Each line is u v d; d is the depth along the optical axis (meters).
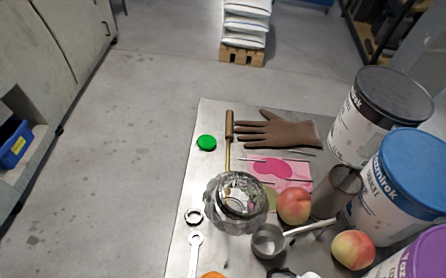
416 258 0.353
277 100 2.121
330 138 0.709
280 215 0.553
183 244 0.528
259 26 2.016
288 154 0.691
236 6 1.884
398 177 0.429
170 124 1.838
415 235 0.610
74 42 1.648
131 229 1.409
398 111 0.527
